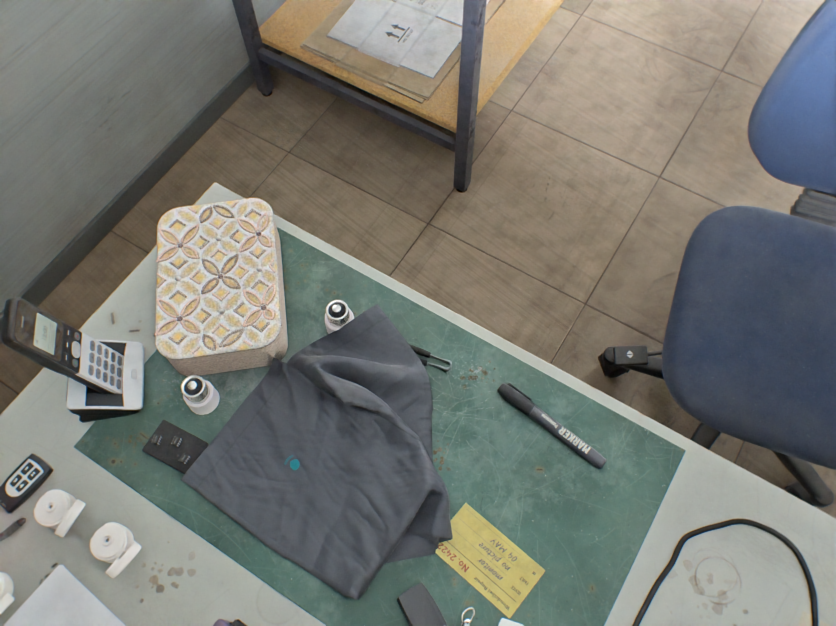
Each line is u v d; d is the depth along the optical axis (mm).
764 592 717
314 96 2059
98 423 804
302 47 1883
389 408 779
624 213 1863
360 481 762
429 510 740
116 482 776
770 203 1870
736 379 1168
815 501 1441
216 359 793
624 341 1698
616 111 2018
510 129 1994
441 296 1759
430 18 1893
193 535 749
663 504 757
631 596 717
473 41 1436
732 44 2129
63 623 711
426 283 1776
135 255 1824
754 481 767
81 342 749
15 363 1693
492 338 847
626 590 720
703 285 1248
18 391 1661
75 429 803
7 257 1617
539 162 1941
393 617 709
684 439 789
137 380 805
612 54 2118
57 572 732
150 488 770
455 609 711
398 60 1826
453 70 1843
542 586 720
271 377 820
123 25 1587
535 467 775
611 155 1950
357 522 742
